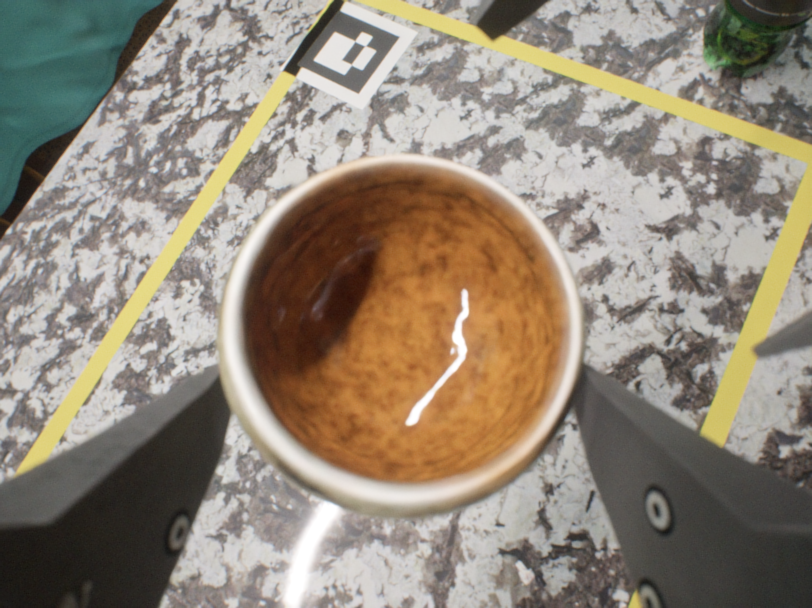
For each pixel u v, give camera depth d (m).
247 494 0.386
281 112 0.476
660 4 0.466
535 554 0.355
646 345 0.386
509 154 0.440
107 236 0.460
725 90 0.436
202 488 0.109
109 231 0.461
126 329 0.433
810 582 0.062
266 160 0.464
